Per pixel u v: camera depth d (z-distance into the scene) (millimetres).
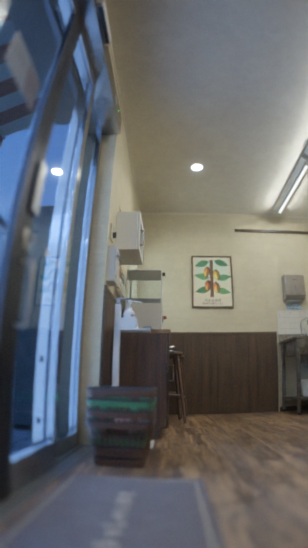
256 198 4115
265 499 919
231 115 2720
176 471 1335
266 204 4244
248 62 2111
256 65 2130
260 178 3672
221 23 1801
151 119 2831
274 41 1890
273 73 2183
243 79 2288
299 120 2668
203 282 4283
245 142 3075
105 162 2429
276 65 2100
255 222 4509
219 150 3234
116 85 2386
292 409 3763
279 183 3736
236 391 3869
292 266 4297
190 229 4524
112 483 1125
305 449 1595
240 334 4067
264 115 2672
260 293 4215
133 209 3809
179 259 4406
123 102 2619
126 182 3162
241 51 2017
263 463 1397
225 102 2567
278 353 3980
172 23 1828
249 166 3464
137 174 3715
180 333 4108
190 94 2506
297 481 1066
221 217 4555
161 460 1543
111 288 2423
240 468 1342
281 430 2331
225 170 3572
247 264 4337
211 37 1922
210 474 1272
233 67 2178
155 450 1785
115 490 1044
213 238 4468
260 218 4524
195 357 4018
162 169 3610
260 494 973
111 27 1863
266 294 4207
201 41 1964
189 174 3687
